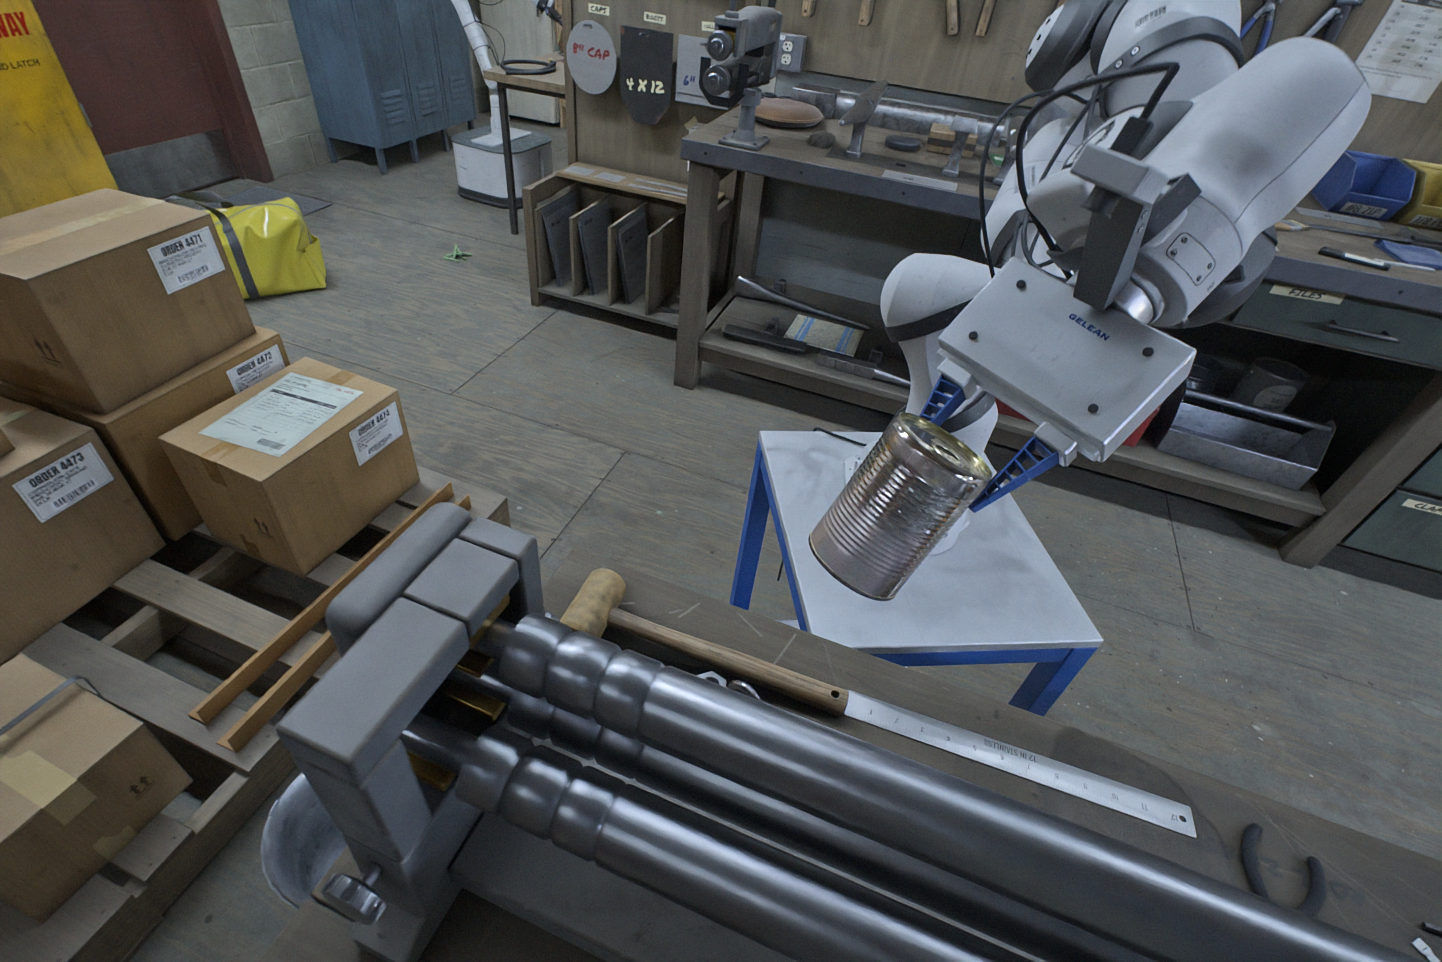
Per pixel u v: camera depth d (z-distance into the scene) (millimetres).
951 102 2339
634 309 2841
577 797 415
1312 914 563
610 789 421
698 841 401
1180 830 613
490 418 2349
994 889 370
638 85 2561
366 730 352
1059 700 1672
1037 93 708
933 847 371
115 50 3145
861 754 393
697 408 2492
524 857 499
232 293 1653
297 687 1391
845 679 707
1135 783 645
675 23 2450
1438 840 1481
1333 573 2097
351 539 1883
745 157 1948
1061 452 440
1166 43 597
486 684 488
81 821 1066
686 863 394
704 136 2017
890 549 447
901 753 649
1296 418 2025
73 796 1040
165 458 1575
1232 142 419
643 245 2897
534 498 2066
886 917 379
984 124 2176
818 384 2388
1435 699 1766
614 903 481
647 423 2399
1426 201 1993
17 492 1323
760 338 2433
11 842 977
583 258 2854
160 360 1530
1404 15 1820
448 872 496
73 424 1422
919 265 786
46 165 2524
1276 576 2067
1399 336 1679
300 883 1120
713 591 1848
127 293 1426
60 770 1044
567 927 468
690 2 2393
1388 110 1939
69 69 3011
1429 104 1902
